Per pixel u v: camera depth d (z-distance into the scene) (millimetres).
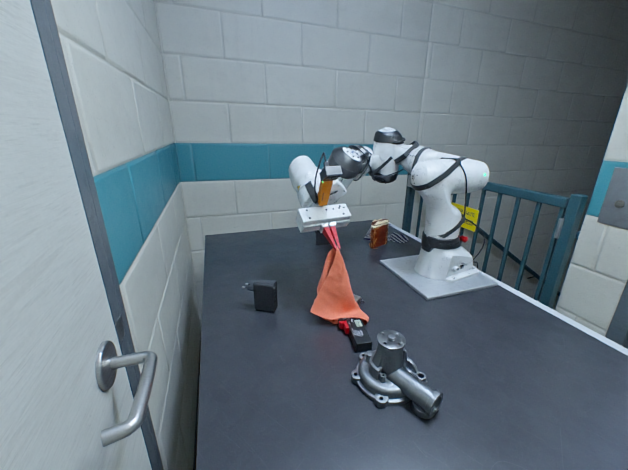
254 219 1813
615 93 2568
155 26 1308
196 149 1582
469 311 843
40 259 298
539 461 460
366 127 1876
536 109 2315
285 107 1670
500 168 2381
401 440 486
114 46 667
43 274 300
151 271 789
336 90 1740
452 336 738
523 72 2162
